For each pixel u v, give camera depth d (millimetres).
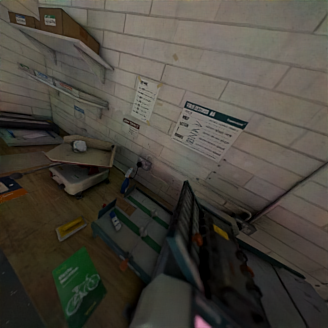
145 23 604
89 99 747
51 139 883
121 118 877
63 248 385
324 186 472
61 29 587
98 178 682
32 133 853
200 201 558
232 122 550
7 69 957
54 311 277
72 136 649
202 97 581
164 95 669
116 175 883
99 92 904
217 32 484
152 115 745
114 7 654
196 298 217
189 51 550
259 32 430
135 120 820
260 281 373
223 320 205
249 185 599
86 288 328
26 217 421
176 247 230
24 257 333
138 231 466
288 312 316
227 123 560
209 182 697
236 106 528
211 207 548
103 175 716
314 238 536
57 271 334
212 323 196
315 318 321
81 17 778
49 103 1307
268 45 429
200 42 520
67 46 693
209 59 523
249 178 590
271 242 631
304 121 443
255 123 514
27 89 1109
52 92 1226
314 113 426
